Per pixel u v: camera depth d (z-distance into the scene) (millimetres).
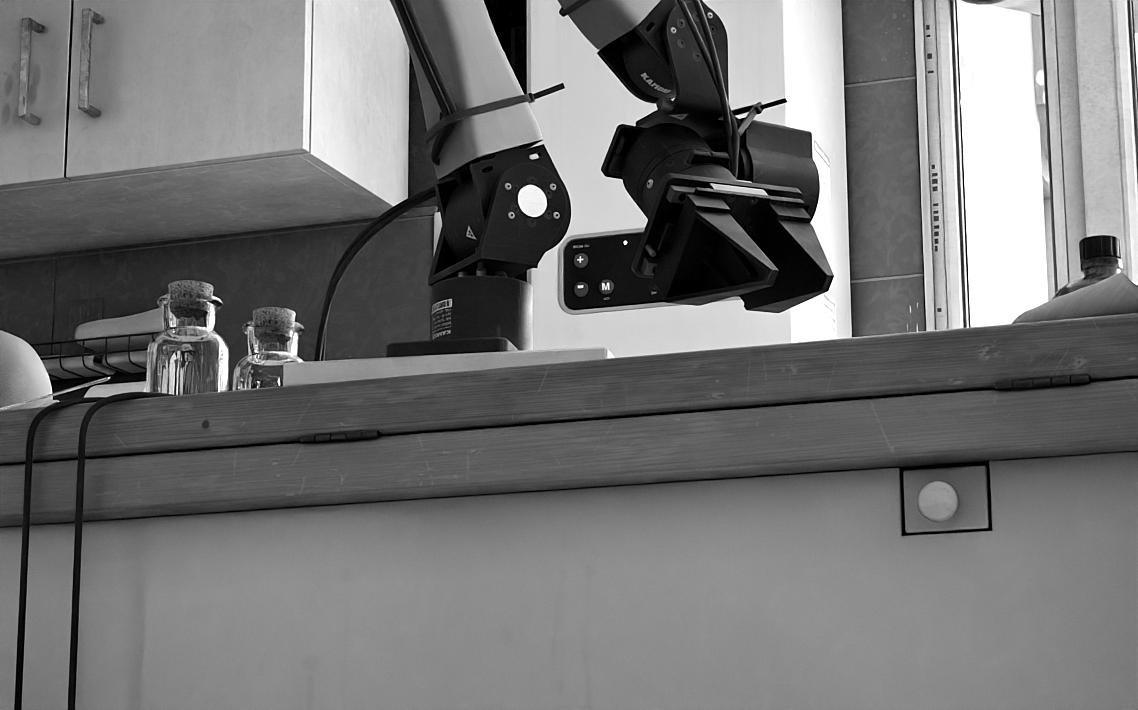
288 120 3176
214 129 3213
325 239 3490
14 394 1695
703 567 1376
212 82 3229
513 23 3782
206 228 3520
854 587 1343
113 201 3386
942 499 1311
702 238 1543
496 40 1570
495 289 1533
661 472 1369
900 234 3486
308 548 1465
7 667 1520
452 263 1594
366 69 3364
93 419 1504
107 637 1500
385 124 3410
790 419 1347
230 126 3205
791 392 1351
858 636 1337
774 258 1559
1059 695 1292
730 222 1532
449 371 1453
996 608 1313
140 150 3247
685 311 3253
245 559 1478
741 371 1363
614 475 1379
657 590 1382
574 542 1406
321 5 3244
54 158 3292
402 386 1435
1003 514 1323
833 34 3514
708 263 1545
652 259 1578
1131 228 3363
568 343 3303
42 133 3307
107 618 1503
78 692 1499
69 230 3528
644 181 1621
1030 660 1301
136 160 3245
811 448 1340
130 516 1507
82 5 3328
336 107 3262
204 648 1475
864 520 1349
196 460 1473
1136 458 1304
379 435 1433
